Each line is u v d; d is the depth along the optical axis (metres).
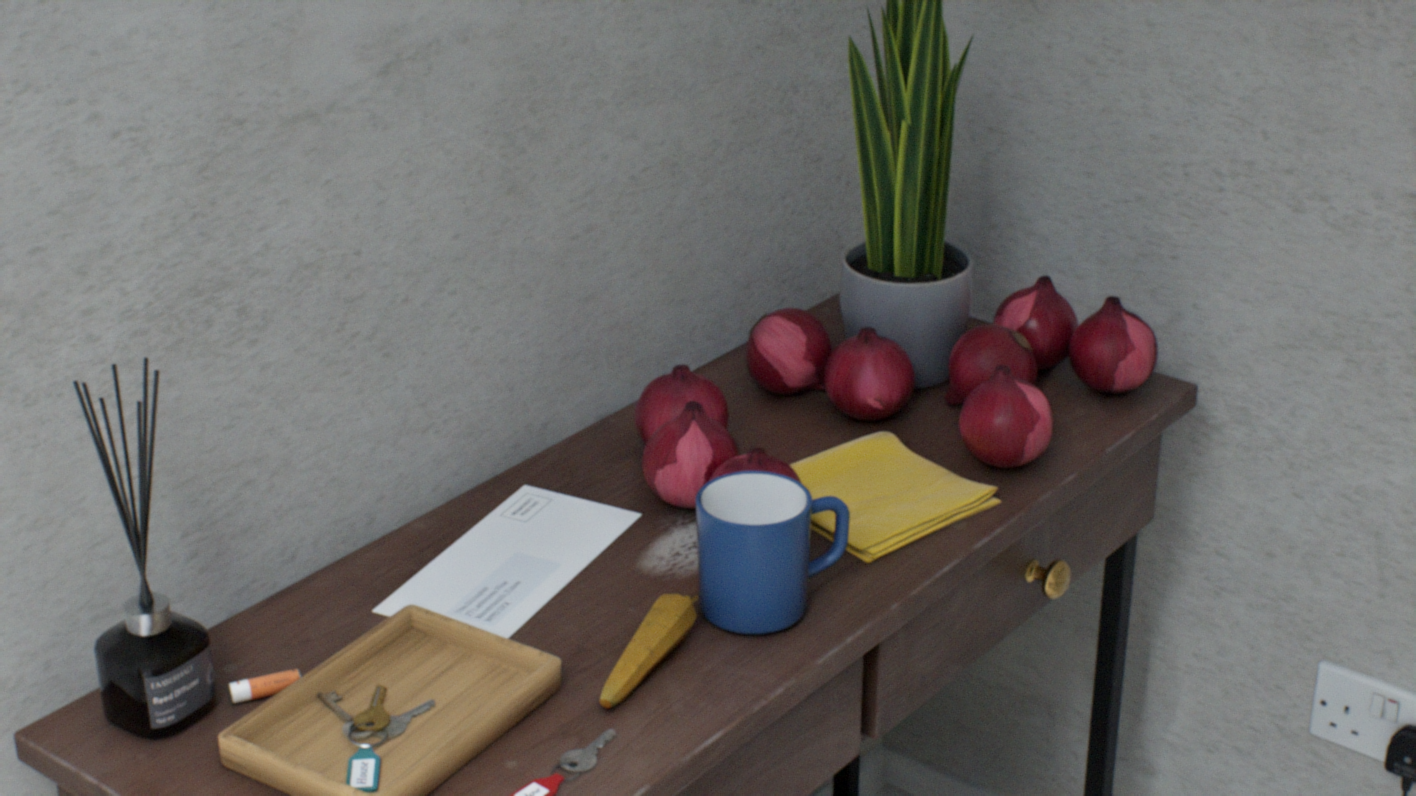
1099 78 2.048
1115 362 1.900
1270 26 1.920
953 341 1.941
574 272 1.852
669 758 1.449
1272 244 1.994
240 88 1.506
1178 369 2.105
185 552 1.586
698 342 2.025
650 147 1.887
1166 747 2.278
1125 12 2.006
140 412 1.377
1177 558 2.184
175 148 1.475
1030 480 1.800
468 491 1.784
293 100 1.547
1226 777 2.241
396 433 1.730
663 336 1.979
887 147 1.889
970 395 1.806
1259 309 2.026
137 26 1.423
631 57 1.832
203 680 1.479
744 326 2.078
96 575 1.525
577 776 1.430
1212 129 1.992
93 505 1.505
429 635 1.572
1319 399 2.019
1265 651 2.156
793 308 1.928
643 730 1.478
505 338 1.804
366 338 1.673
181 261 1.507
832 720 1.620
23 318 1.415
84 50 1.395
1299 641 2.126
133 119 1.441
